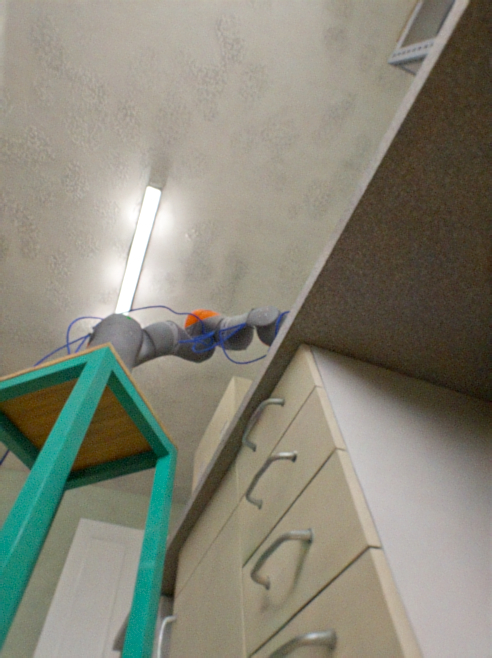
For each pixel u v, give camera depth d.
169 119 1.866
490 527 0.521
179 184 2.033
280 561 0.592
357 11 1.663
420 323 0.766
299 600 0.513
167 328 1.370
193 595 0.945
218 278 2.339
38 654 2.278
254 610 0.624
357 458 0.536
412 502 0.504
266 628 0.572
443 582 0.415
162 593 1.376
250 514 0.760
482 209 0.643
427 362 0.821
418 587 0.398
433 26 1.235
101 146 1.924
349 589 0.429
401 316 0.755
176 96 1.815
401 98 1.846
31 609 2.542
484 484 0.602
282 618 0.539
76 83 1.777
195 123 1.879
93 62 1.735
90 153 1.940
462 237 0.669
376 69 1.779
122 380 0.828
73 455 0.593
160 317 2.480
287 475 0.658
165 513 0.829
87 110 1.837
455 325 0.771
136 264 2.222
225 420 2.210
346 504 0.480
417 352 0.806
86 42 1.695
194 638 0.848
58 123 1.863
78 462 1.015
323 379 0.685
